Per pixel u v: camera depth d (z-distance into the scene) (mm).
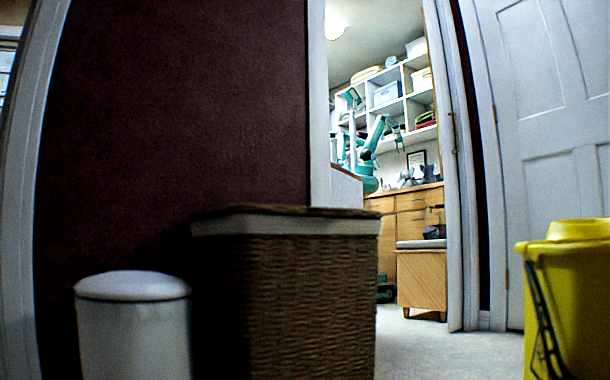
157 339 609
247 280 692
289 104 1169
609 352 378
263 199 1079
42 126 729
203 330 840
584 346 413
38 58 709
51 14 725
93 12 812
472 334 1608
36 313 680
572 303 449
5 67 2081
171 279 692
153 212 885
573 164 1335
